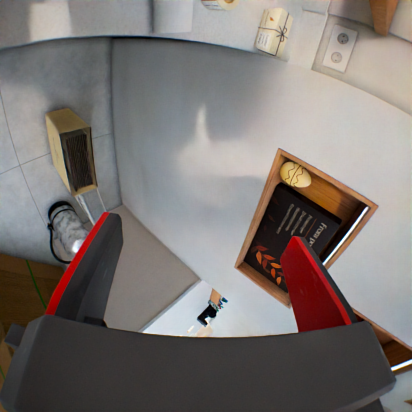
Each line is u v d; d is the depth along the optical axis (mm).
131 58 809
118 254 93
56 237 1204
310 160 546
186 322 1556
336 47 545
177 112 777
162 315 1043
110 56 901
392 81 495
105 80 968
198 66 624
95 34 213
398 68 463
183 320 1446
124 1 208
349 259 587
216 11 338
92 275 60
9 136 680
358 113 417
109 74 965
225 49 541
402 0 331
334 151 494
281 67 476
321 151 516
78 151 766
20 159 786
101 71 916
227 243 929
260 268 935
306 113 496
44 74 678
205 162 800
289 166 633
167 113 815
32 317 744
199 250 1109
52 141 820
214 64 587
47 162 935
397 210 444
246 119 612
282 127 554
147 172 1115
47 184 994
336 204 780
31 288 898
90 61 832
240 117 621
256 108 575
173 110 786
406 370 568
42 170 929
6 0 94
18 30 127
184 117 766
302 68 447
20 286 827
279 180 731
